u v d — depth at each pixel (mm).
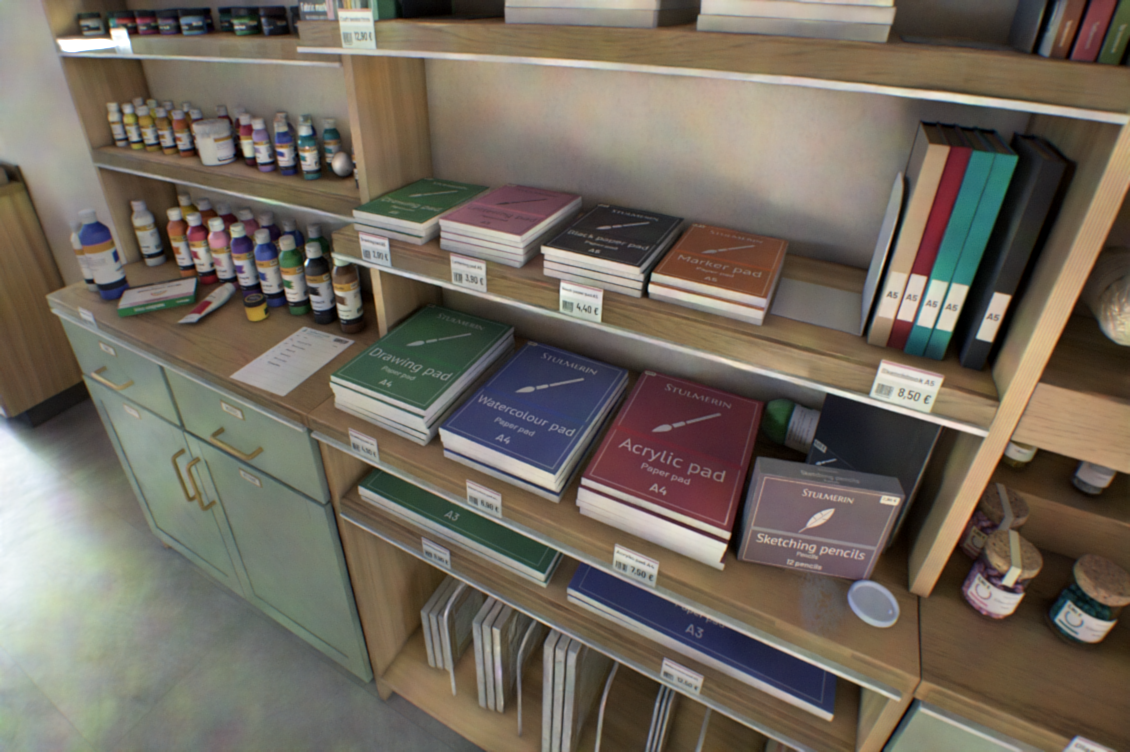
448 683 1415
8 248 2147
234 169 1211
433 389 951
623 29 593
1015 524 692
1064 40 454
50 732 1385
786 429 900
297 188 1090
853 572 716
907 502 721
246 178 1153
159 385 1281
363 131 959
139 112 1323
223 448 1164
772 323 698
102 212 1925
